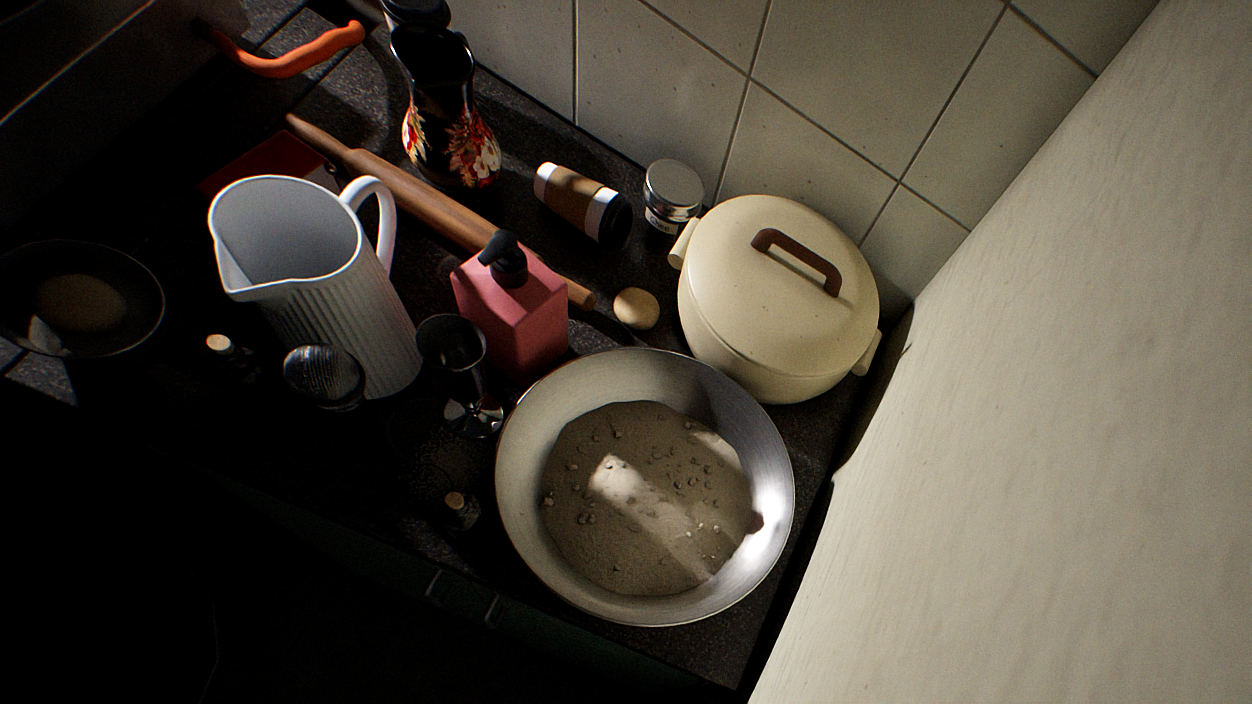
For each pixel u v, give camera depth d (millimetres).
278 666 1225
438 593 1031
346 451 634
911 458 566
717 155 784
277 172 601
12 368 559
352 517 623
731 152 773
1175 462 250
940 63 609
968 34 581
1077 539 286
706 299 701
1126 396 302
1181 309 293
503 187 762
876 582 502
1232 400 237
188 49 628
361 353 577
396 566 900
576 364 682
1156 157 391
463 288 594
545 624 893
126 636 962
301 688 1230
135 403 582
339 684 1254
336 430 635
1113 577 252
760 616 755
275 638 1234
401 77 748
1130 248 367
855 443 808
